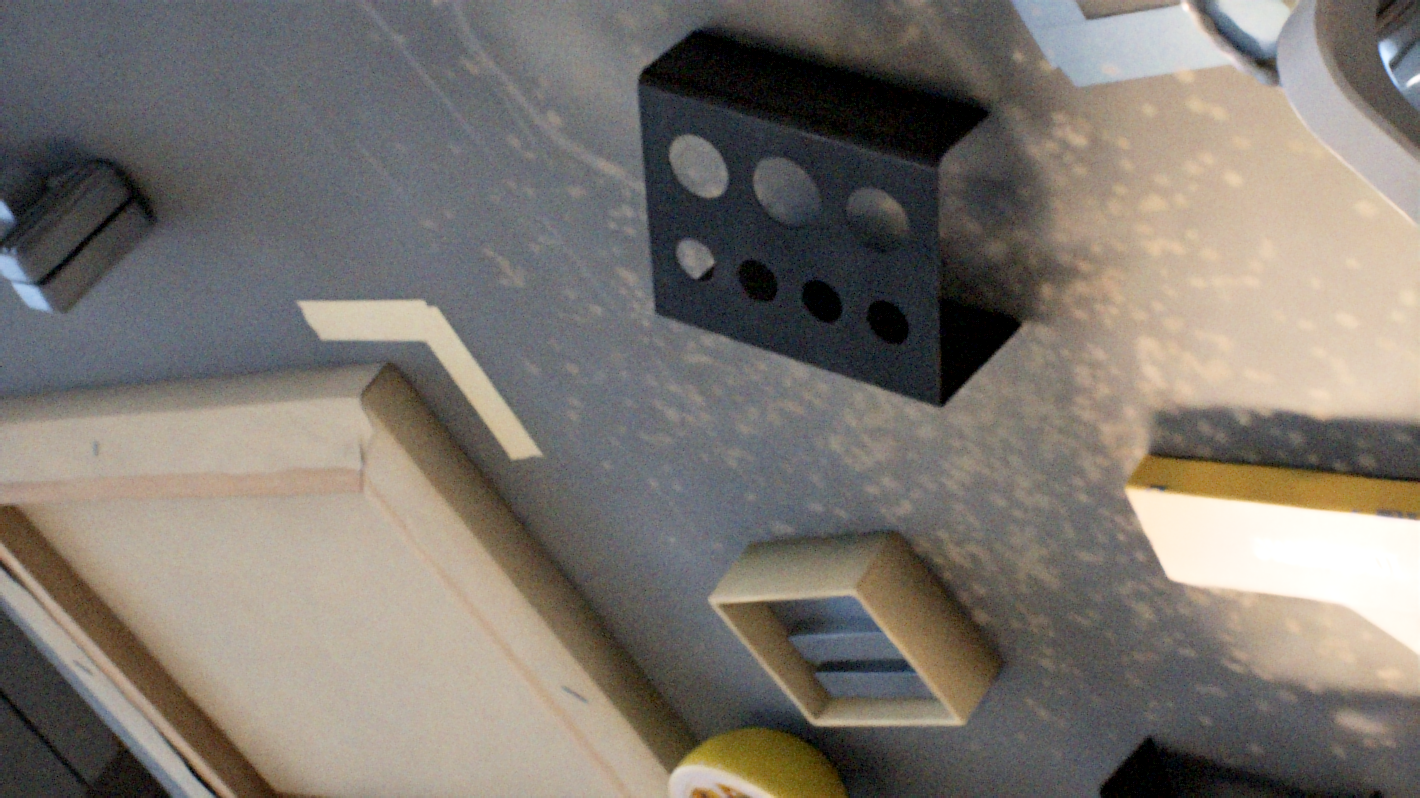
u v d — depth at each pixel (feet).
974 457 2.723
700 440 2.981
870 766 3.305
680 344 2.866
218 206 3.190
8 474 3.948
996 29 2.265
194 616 4.118
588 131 2.682
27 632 4.581
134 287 3.456
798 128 2.349
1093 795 3.068
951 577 2.904
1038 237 2.427
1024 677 2.968
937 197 2.302
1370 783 2.755
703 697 3.414
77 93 3.179
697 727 3.482
